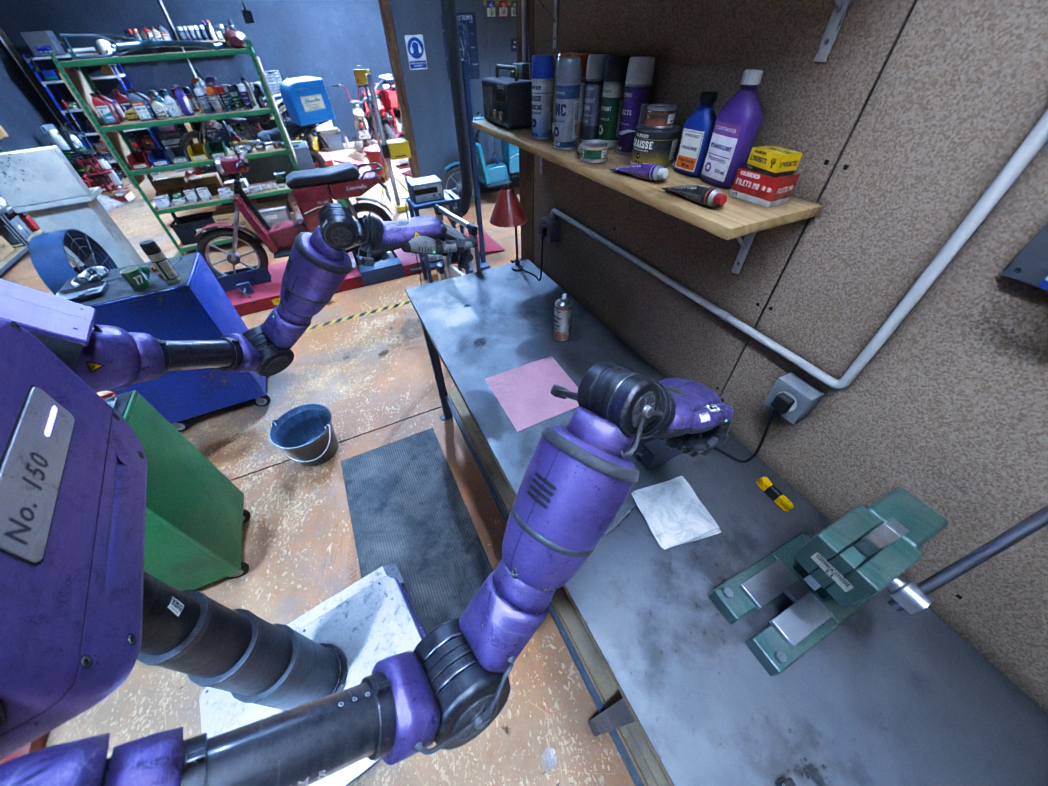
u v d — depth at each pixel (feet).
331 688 3.716
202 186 13.216
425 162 16.198
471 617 1.695
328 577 5.504
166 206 12.592
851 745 2.018
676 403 1.848
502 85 3.996
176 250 14.267
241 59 22.672
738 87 2.523
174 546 4.412
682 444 2.211
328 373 8.808
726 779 1.945
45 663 1.136
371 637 4.148
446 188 15.797
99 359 2.275
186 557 4.605
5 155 8.502
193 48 21.527
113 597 1.509
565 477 1.502
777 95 2.333
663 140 2.831
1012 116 1.560
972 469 2.066
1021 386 1.796
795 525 2.930
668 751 2.031
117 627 1.458
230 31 11.107
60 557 1.361
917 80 1.776
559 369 4.328
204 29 20.968
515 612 1.606
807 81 2.170
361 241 3.116
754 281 2.888
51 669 1.148
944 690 2.169
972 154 1.698
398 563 5.612
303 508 6.318
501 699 1.669
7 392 1.466
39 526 1.324
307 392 8.361
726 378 3.441
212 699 3.770
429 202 9.913
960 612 2.332
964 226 1.753
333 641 4.126
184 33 20.886
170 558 4.501
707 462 3.373
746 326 3.022
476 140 15.109
